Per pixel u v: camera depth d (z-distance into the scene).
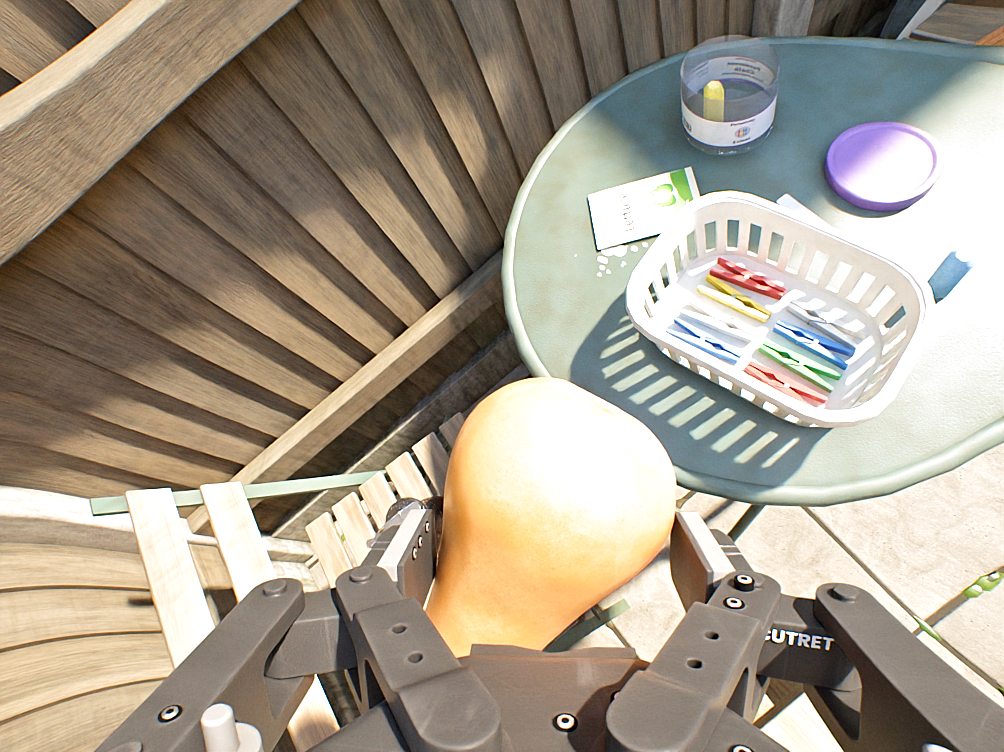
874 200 0.535
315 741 0.575
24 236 0.527
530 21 0.748
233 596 1.040
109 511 0.631
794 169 0.592
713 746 0.077
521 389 0.154
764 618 0.106
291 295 0.852
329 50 0.620
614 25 0.847
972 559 0.974
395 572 0.134
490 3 0.699
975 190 0.523
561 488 0.133
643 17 0.864
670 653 0.090
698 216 0.527
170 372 0.810
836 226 0.555
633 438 0.147
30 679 0.677
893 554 1.015
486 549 0.143
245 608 0.115
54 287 0.620
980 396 0.460
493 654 0.102
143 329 0.738
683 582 0.149
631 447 0.144
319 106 0.667
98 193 0.577
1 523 0.740
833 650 0.108
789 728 0.321
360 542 0.872
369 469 1.329
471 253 1.020
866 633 0.098
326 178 0.747
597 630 1.139
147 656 0.818
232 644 0.103
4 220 0.510
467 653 0.156
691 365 0.524
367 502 0.893
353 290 0.918
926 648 0.093
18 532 0.768
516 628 0.150
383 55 0.670
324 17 0.591
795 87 0.629
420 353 1.076
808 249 0.500
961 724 0.080
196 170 0.631
